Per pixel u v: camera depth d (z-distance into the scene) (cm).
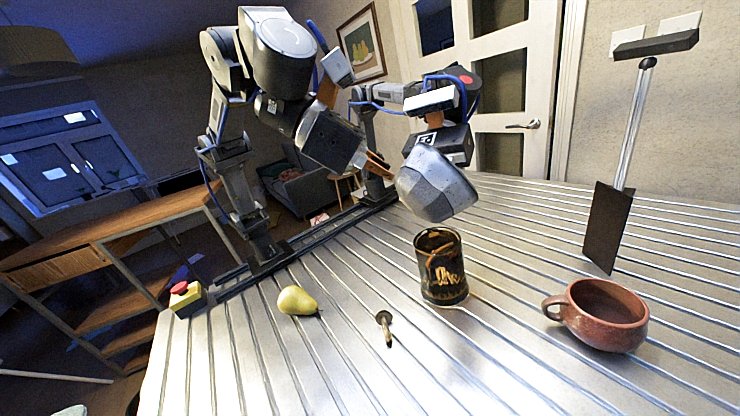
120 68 312.2
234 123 43.4
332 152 27.3
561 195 73.2
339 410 37.6
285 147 395.5
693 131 86.2
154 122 342.6
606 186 42.8
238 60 28.0
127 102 322.9
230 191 61.5
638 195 64.6
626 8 85.6
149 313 177.0
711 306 37.6
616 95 97.2
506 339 41.3
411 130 195.0
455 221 74.8
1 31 148.1
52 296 246.2
